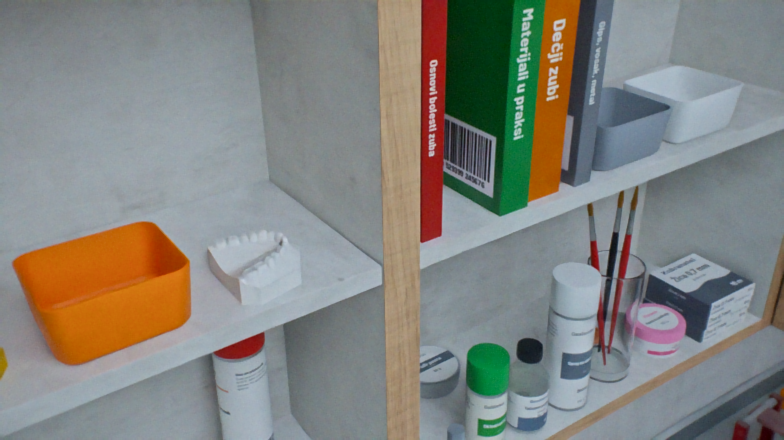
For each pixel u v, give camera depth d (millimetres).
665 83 898
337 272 618
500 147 668
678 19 1043
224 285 603
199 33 675
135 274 603
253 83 722
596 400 929
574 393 899
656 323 993
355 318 697
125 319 524
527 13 620
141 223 592
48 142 640
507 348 1013
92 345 518
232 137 731
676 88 906
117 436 788
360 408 744
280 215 704
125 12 635
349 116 602
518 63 635
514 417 874
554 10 643
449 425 813
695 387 1555
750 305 1078
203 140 715
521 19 618
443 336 1024
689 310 1021
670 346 988
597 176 767
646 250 1195
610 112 852
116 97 656
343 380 759
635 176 782
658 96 819
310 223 690
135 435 800
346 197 645
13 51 602
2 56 599
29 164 639
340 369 758
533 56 642
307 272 619
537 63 648
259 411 787
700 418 1576
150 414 800
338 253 644
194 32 673
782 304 1062
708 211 1087
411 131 587
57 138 643
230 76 706
